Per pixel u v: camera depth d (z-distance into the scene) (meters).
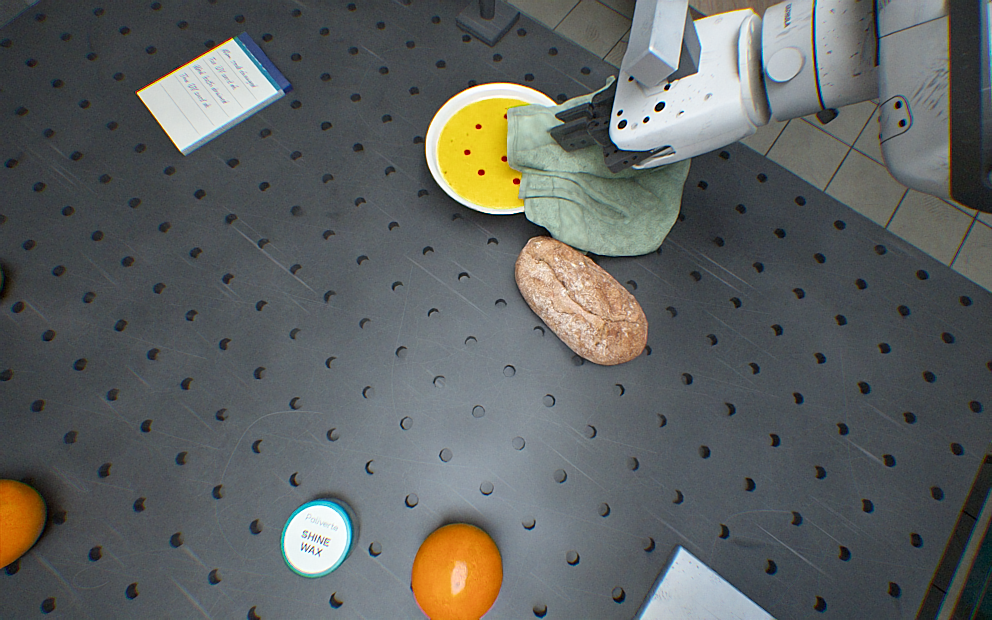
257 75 0.560
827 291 0.503
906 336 0.490
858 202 1.417
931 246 1.379
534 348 0.480
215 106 0.547
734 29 0.326
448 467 0.446
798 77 0.292
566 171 0.459
